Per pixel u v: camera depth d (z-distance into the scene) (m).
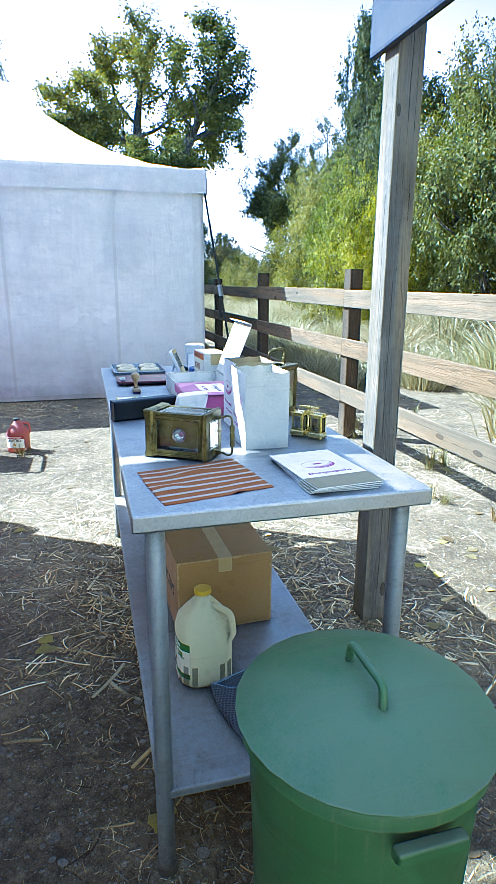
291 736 0.842
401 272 1.920
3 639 2.119
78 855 1.323
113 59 33.638
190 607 1.534
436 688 0.922
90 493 3.582
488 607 2.341
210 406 1.794
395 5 1.697
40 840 1.358
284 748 0.830
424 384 7.033
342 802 0.756
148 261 6.234
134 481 1.206
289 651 1.033
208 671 1.526
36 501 3.448
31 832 1.378
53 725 1.710
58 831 1.380
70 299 6.127
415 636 2.147
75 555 2.771
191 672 1.521
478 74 9.166
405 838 0.776
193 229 6.259
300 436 1.563
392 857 0.753
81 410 5.885
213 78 30.840
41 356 6.193
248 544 1.837
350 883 0.812
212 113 31.038
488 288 11.203
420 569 2.649
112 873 1.283
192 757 1.318
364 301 4.286
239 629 1.804
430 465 4.065
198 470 1.262
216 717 1.439
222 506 1.073
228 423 1.680
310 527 3.098
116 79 33.805
